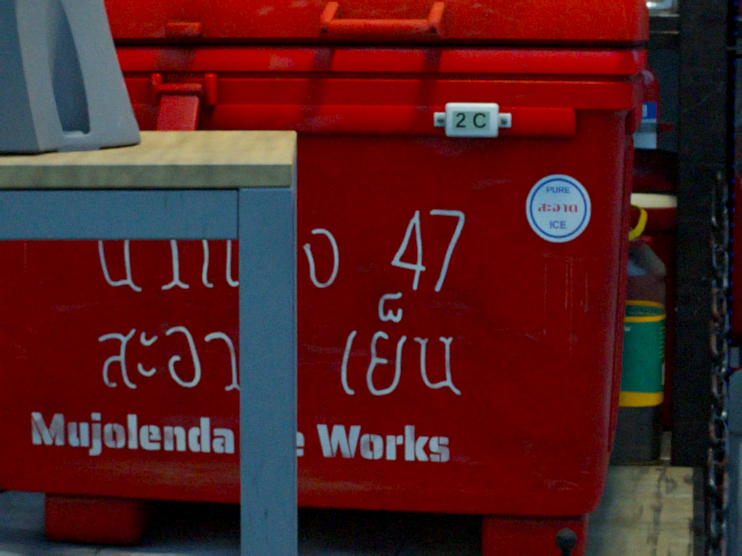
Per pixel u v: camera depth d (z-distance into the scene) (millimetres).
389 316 1907
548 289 1878
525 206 1869
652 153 2648
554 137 1854
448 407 1912
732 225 2370
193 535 2070
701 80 2351
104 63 1390
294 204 1608
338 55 1867
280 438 1259
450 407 1912
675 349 2394
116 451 1977
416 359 1910
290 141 1477
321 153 1894
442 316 1899
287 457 1261
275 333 1251
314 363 1928
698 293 2381
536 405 1897
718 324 2381
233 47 1886
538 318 1884
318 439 1939
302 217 1907
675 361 2396
